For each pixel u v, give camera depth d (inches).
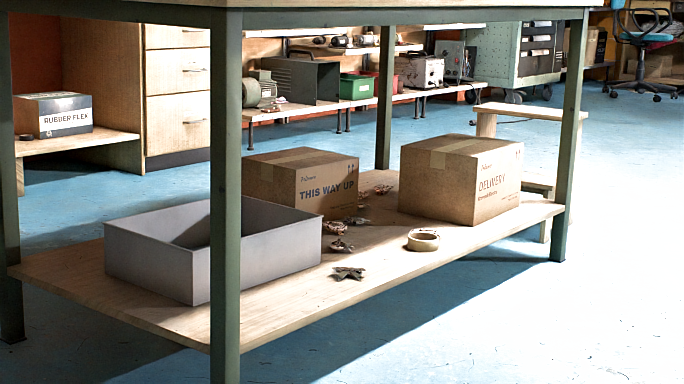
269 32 173.86
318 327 87.19
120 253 76.28
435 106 246.09
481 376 77.59
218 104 59.08
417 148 99.72
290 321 68.80
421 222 98.52
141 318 68.33
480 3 81.06
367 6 67.44
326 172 95.47
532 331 88.12
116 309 69.99
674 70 312.67
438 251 88.10
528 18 92.14
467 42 248.84
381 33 121.13
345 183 98.23
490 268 107.23
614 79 328.74
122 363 77.61
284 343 83.09
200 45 154.11
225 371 63.18
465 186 97.06
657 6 293.42
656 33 282.64
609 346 85.11
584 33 104.30
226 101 58.67
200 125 157.35
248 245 74.85
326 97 196.56
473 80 245.28
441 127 210.66
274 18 61.11
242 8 58.40
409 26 220.87
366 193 108.08
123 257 76.09
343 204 98.63
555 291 99.95
